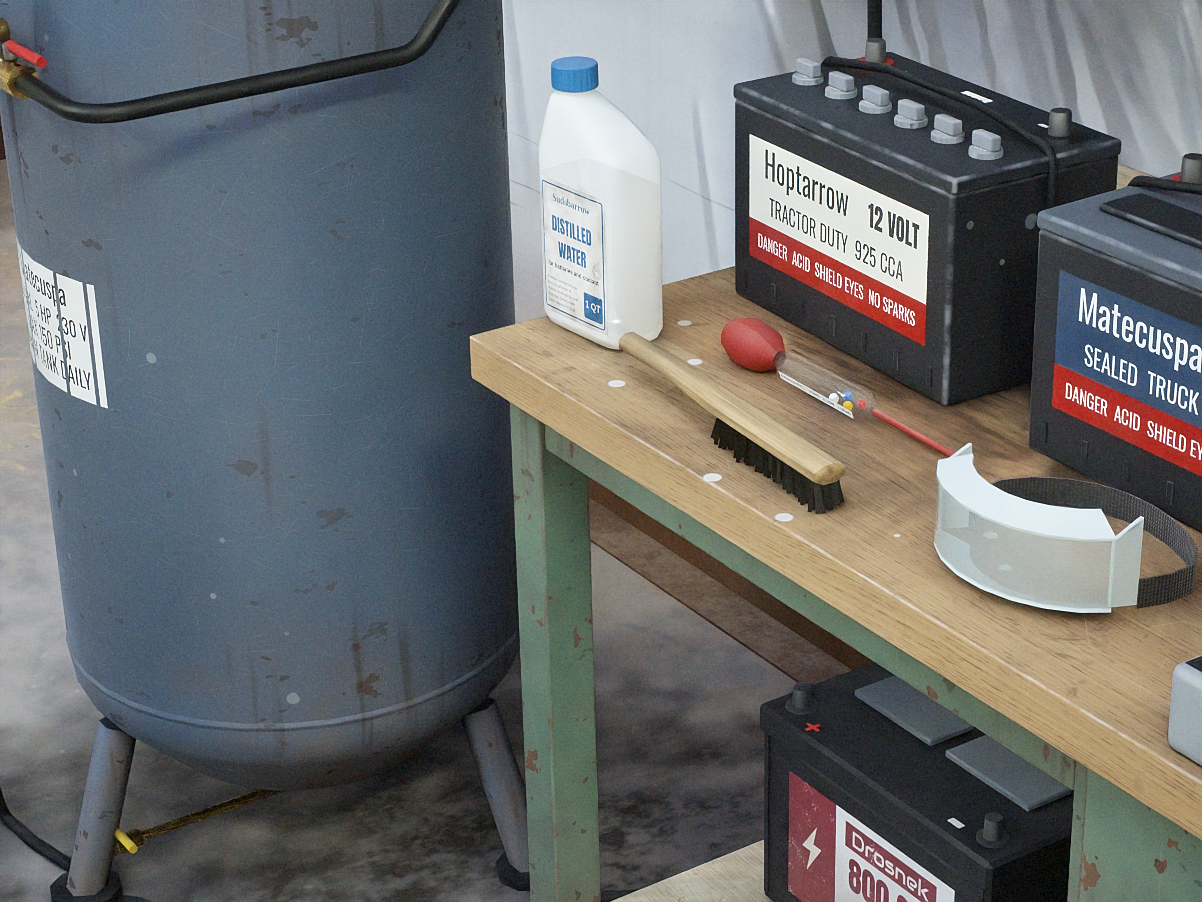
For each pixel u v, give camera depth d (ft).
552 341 7.185
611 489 6.972
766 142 7.133
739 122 7.232
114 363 8.236
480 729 9.187
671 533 11.635
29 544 11.912
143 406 8.252
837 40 9.579
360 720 8.729
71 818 9.815
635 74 10.831
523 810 9.299
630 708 10.458
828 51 9.660
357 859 9.521
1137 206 6.174
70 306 8.263
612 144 6.887
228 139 7.800
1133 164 8.387
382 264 8.116
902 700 7.892
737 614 11.123
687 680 10.651
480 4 8.180
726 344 6.963
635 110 10.899
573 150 6.955
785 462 6.232
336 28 7.743
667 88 10.633
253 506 8.328
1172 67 8.174
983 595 5.787
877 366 6.931
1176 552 5.948
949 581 5.851
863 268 6.873
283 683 8.608
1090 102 8.498
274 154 7.837
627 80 10.900
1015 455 6.447
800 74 7.217
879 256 6.796
